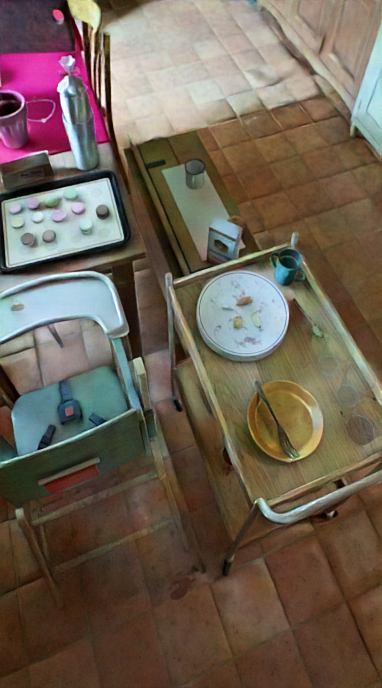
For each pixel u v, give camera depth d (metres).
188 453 1.787
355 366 1.132
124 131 2.796
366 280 2.202
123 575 1.576
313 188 2.525
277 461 1.016
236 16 3.478
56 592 1.476
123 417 0.895
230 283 1.221
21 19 1.735
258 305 1.191
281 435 1.029
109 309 1.177
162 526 1.496
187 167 1.840
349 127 2.791
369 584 1.553
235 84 3.031
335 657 1.452
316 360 1.142
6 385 1.721
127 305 1.574
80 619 1.513
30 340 2.055
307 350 1.156
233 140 2.741
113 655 1.462
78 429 1.250
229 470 1.385
